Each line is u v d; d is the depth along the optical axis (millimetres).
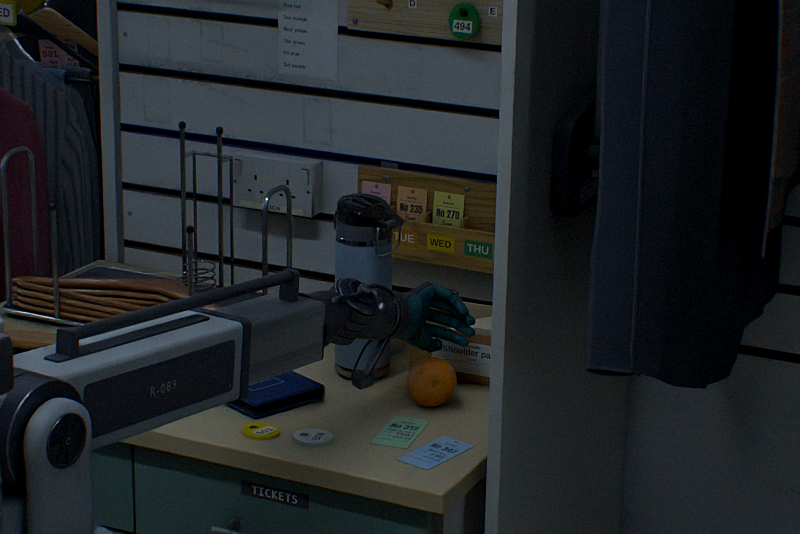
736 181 2193
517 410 2286
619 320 2080
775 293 2496
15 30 3300
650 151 2003
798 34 2038
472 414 2447
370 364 2375
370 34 2763
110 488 2450
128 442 2399
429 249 2753
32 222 2837
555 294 2350
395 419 2424
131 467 2425
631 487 2752
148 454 2405
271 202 2862
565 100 2276
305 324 2190
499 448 2253
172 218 3001
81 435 1778
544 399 2372
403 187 2776
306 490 2305
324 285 2903
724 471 2676
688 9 1950
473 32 2634
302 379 2502
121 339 1949
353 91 2786
